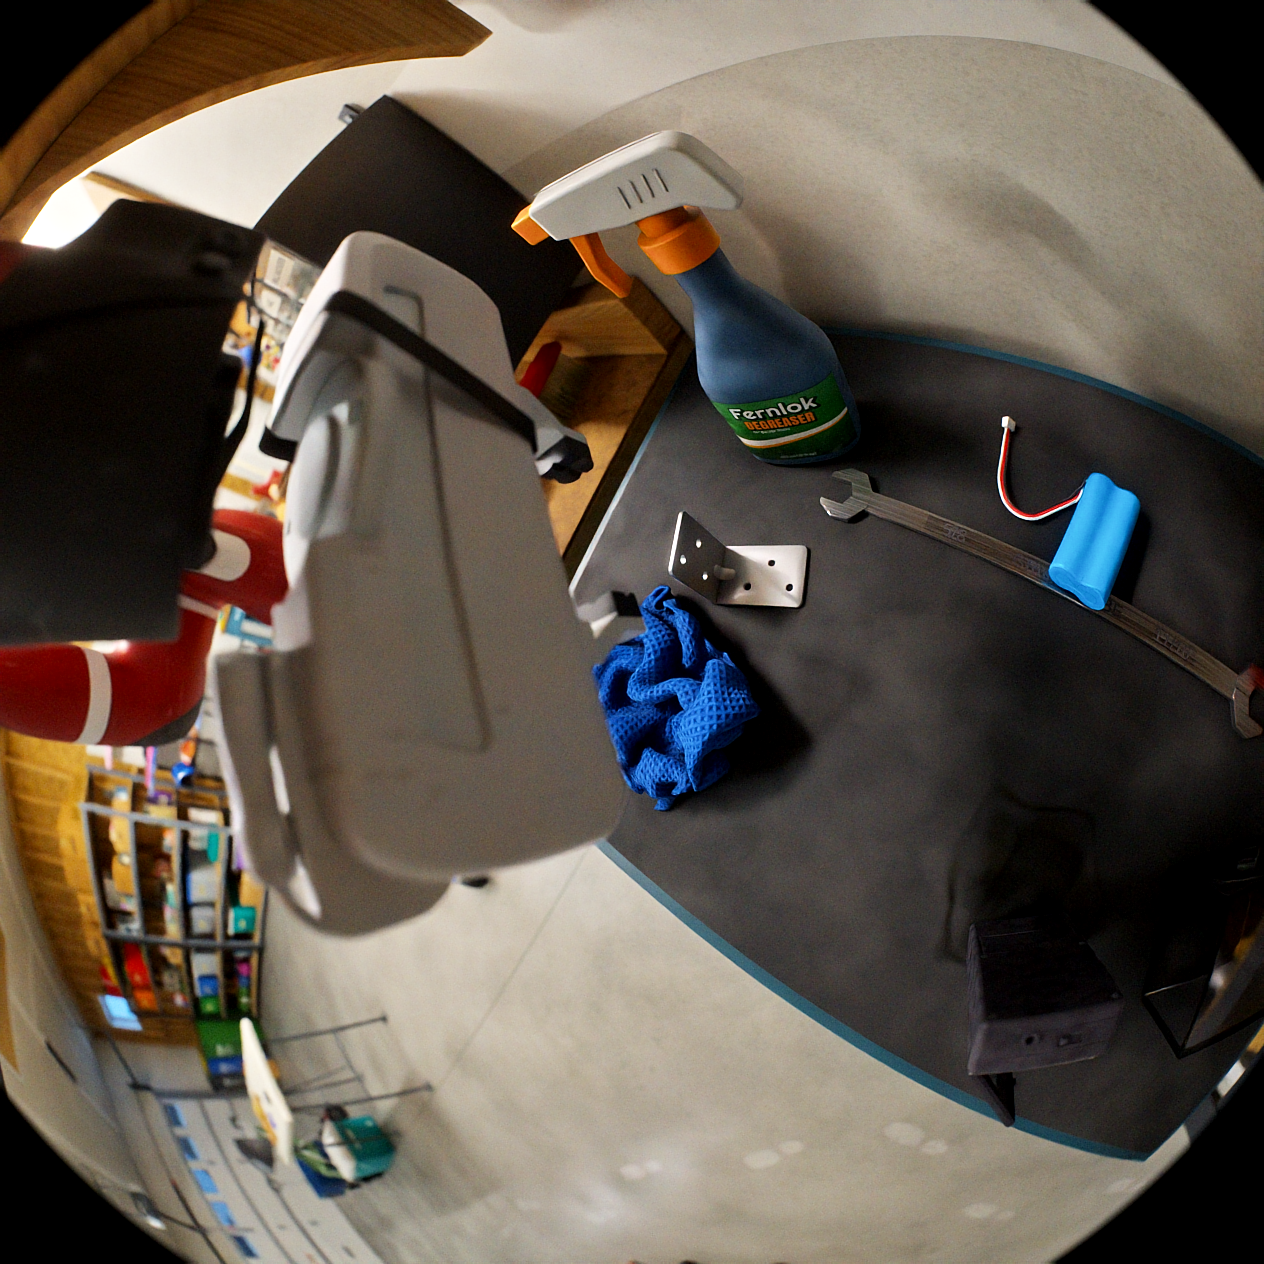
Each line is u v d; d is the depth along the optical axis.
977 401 0.227
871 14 0.059
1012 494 0.207
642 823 0.299
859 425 0.266
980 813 0.183
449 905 1.733
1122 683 0.148
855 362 0.287
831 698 0.250
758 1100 0.827
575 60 0.149
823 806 0.235
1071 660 0.171
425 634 0.094
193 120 0.149
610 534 0.386
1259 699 0.079
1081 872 0.136
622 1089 1.052
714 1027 0.992
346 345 0.094
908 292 0.250
